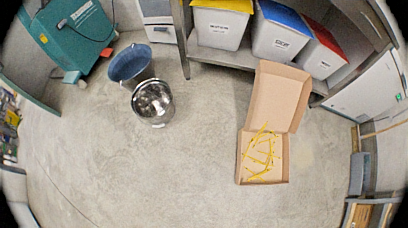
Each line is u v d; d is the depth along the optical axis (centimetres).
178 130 73.3
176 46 97.9
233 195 60.9
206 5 40.7
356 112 59.2
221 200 60.0
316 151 68.1
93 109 77.4
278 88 55.5
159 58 93.0
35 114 74.7
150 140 70.9
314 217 50.5
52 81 93.3
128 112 76.8
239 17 43.8
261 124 64.7
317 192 57.5
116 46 102.5
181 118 75.8
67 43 44.6
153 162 66.6
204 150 69.5
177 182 63.2
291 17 43.1
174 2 34.5
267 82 54.8
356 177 48.2
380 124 39.7
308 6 51.6
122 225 50.8
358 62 32.1
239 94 81.9
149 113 76.1
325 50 40.2
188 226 54.2
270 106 59.9
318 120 76.3
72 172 59.0
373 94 33.1
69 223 40.3
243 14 41.7
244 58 63.8
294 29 38.8
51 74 87.1
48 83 93.0
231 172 65.4
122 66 73.1
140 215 54.9
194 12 45.7
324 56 43.7
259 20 49.5
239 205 58.7
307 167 64.5
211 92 82.1
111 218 51.5
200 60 64.7
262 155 68.3
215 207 58.6
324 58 44.8
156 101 79.0
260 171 65.1
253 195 60.5
